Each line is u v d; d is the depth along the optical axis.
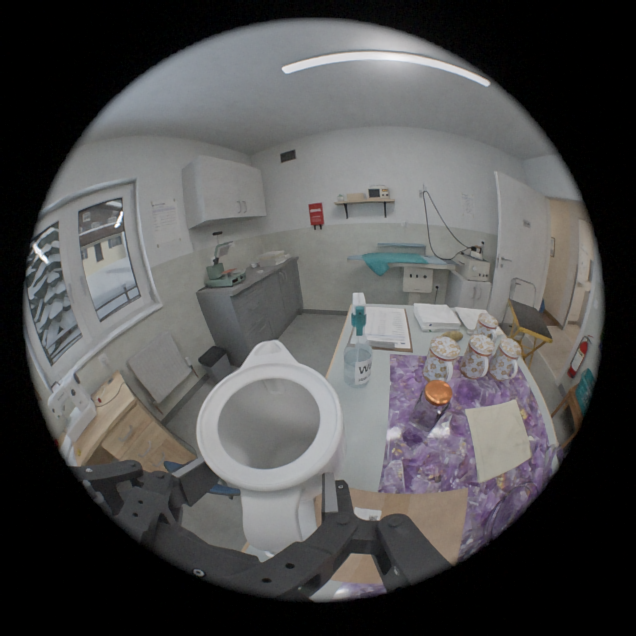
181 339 1.382
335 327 2.385
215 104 0.596
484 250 1.516
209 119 0.775
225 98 0.567
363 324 0.365
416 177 1.485
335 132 1.484
